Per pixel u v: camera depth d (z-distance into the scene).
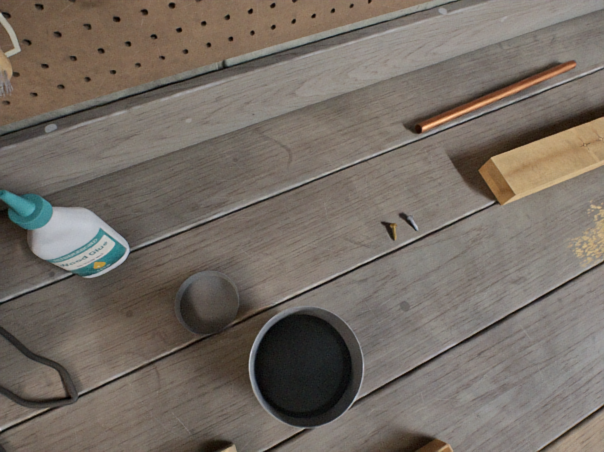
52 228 0.320
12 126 0.381
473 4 0.508
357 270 0.453
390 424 0.390
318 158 0.510
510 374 0.418
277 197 0.483
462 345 0.427
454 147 0.534
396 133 0.536
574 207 0.510
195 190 0.478
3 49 0.288
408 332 0.428
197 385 0.391
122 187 0.472
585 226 0.500
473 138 0.543
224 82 0.427
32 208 0.298
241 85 0.444
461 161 0.526
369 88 0.565
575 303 0.456
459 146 0.536
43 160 0.408
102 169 0.464
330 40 0.461
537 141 0.507
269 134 0.520
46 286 0.419
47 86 0.332
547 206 0.507
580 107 0.583
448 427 0.392
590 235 0.495
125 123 0.414
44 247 0.332
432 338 0.427
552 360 0.427
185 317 0.414
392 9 0.442
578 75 0.611
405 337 0.426
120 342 0.401
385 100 0.559
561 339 0.438
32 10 0.273
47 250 0.335
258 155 0.505
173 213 0.464
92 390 0.394
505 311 0.446
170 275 0.434
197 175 0.487
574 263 0.477
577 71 0.614
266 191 0.485
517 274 0.465
